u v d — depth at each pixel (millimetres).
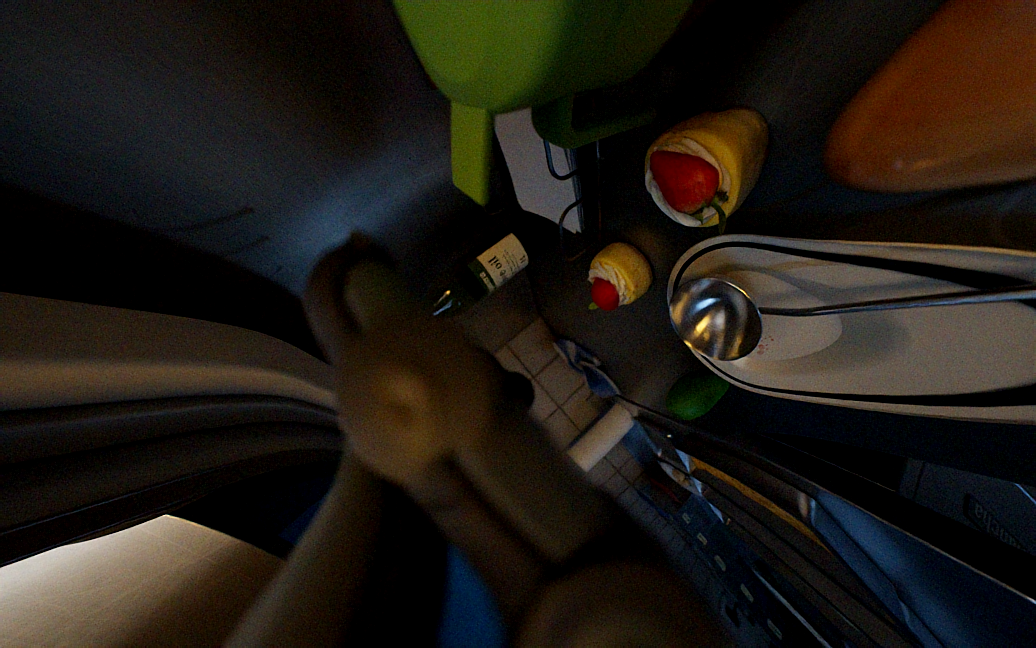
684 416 262
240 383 157
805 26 83
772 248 114
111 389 128
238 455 162
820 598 412
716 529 763
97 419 130
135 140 148
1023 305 86
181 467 146
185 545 241
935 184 61
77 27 132
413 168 279
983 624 221
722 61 95
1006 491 257
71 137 143
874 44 79
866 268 95
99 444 137
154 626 240
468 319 575
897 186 63
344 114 182
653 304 303
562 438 815
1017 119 50
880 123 58
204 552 244
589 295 437
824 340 129
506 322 698
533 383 794
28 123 139
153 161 153
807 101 88
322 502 577
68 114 140
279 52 153
